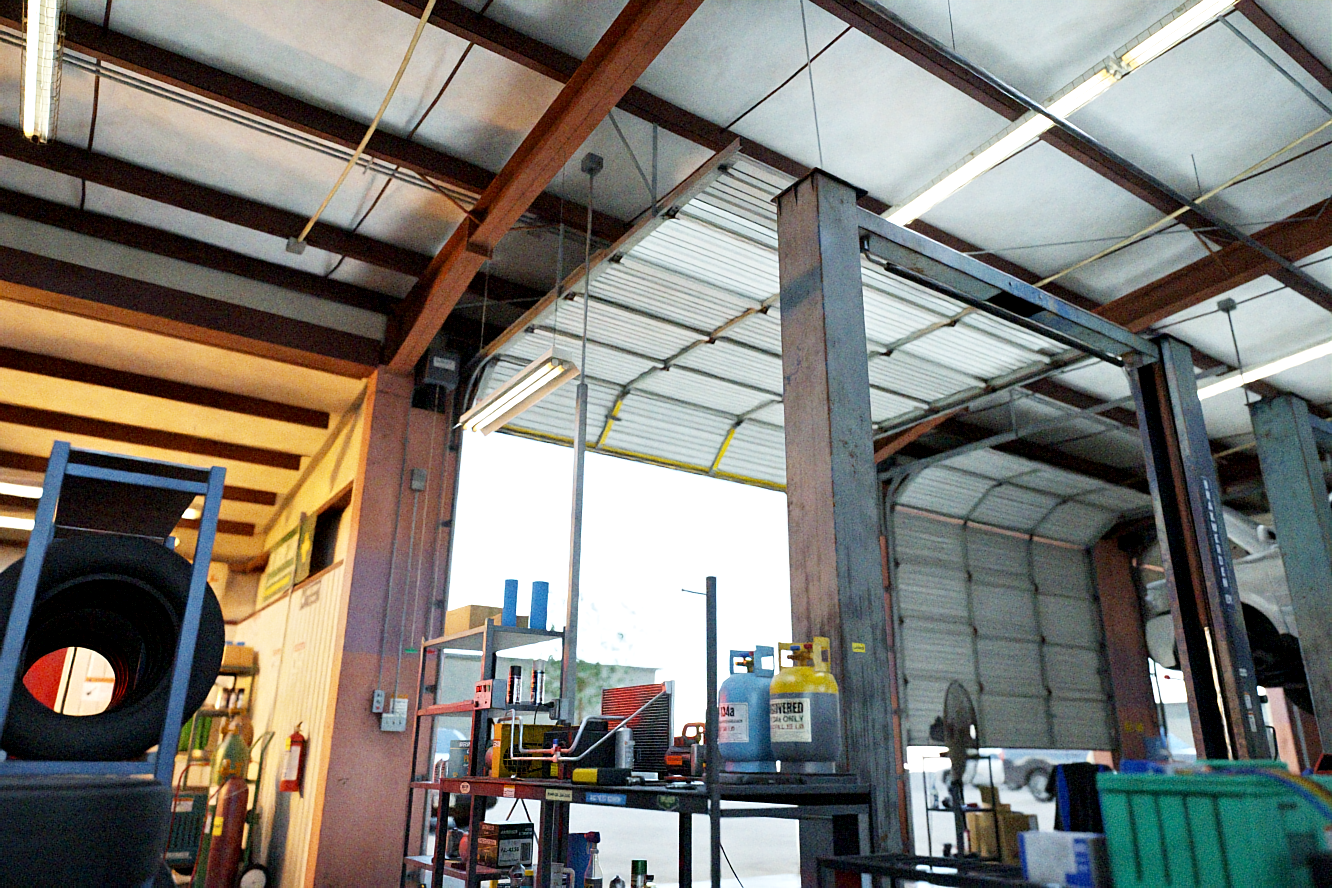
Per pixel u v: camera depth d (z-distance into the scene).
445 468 7.215
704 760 3.358
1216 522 5.707
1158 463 6.093
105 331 6.832
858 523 3.878
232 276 6.754
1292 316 8.107
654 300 6.339
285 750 6.630
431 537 6.995
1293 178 6.282
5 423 7.945
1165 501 6.007
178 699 2.636
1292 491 6.797
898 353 7.089
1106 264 7.222
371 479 6.854
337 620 6.664
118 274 6.331
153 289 6.349
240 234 6.547
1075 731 10.770
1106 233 6.836
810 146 5.878
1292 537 6.737
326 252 6.791
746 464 8.819
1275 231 6.552
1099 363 8.858
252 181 6.029
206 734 9.597
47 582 2.691
